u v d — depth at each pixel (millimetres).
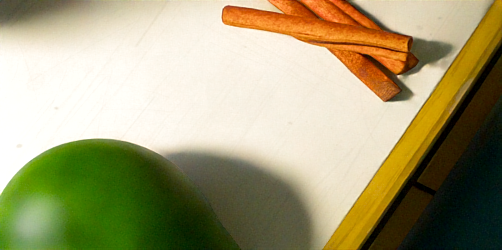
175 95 376
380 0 383
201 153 370
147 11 386
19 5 388
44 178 304
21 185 307
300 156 368
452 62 376
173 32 383
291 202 364
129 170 310
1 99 378
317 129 371
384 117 371
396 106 372
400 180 366
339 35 362
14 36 385
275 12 370
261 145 370
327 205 363
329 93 374
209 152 370
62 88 378
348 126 370
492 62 1150
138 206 304
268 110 373
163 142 371
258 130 371
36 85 379
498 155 661
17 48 384
